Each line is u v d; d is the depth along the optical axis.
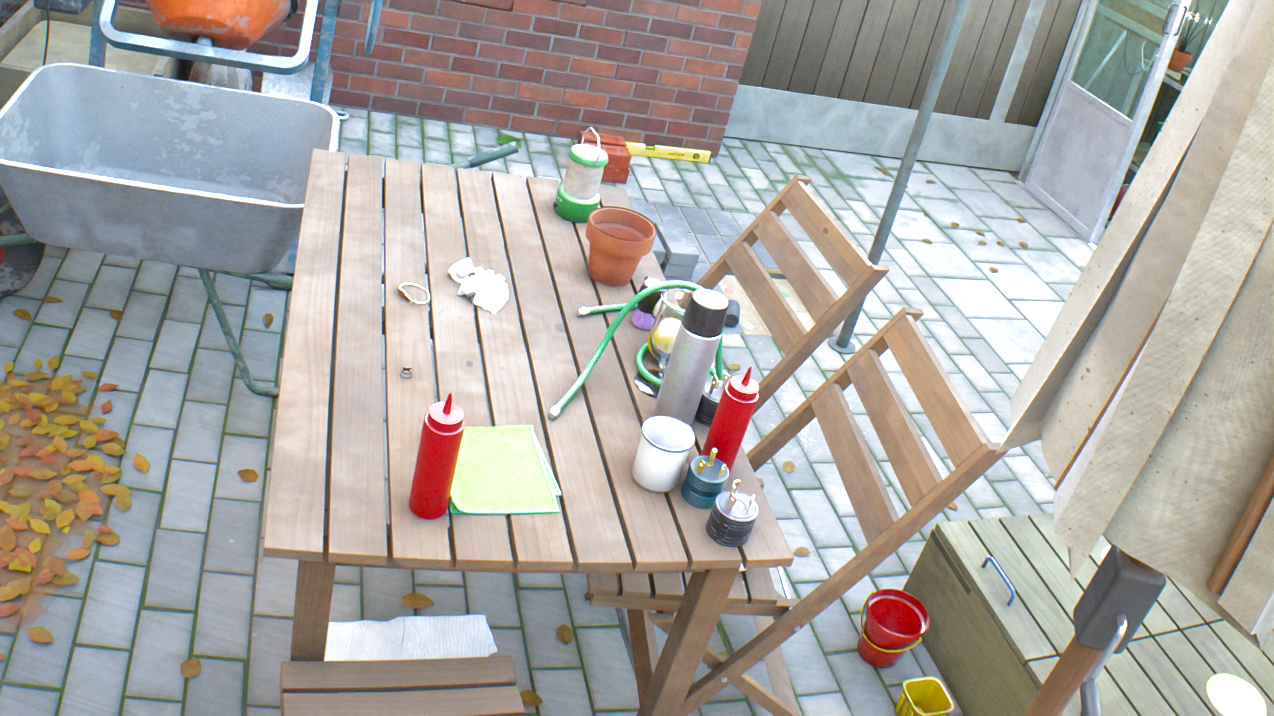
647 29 4.482
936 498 1.579
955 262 4.276
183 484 2.068
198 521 1.982
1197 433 0.796
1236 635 1.969
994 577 2.069
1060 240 4.784
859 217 4.509
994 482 2.834
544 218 2.250
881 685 2.004
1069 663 0.992
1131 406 0.816
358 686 1.286
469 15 4.253
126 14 3.836
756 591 1.673
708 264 3.761
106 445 2.083
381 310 1.757
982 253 4.431
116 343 2.440
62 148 2.554
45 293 2.531
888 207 3.260
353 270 1.851
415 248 1.987
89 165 2.602
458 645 1.870
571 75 4.453
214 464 2.165
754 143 5.071
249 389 2.423
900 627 2.125
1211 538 0.801
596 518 1.398
